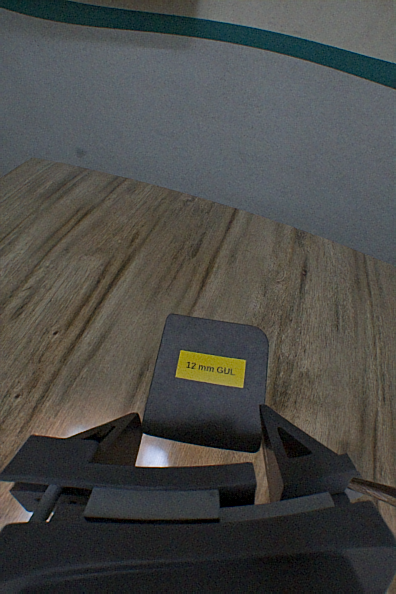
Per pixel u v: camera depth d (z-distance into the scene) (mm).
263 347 126
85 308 354
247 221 524
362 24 318
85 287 376
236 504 57
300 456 86
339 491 72
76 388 283
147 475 56
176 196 550
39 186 529
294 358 344
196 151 652
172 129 615
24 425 243
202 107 539
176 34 412
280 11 337
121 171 805
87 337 327
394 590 193
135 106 584
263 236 500
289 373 330
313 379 327
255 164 626
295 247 492
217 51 421
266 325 374
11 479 53
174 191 561
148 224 481
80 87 570
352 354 357
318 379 327
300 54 378
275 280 431
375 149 470
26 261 392
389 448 267
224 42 403
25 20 465
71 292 367
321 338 369
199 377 118
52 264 395
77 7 416
